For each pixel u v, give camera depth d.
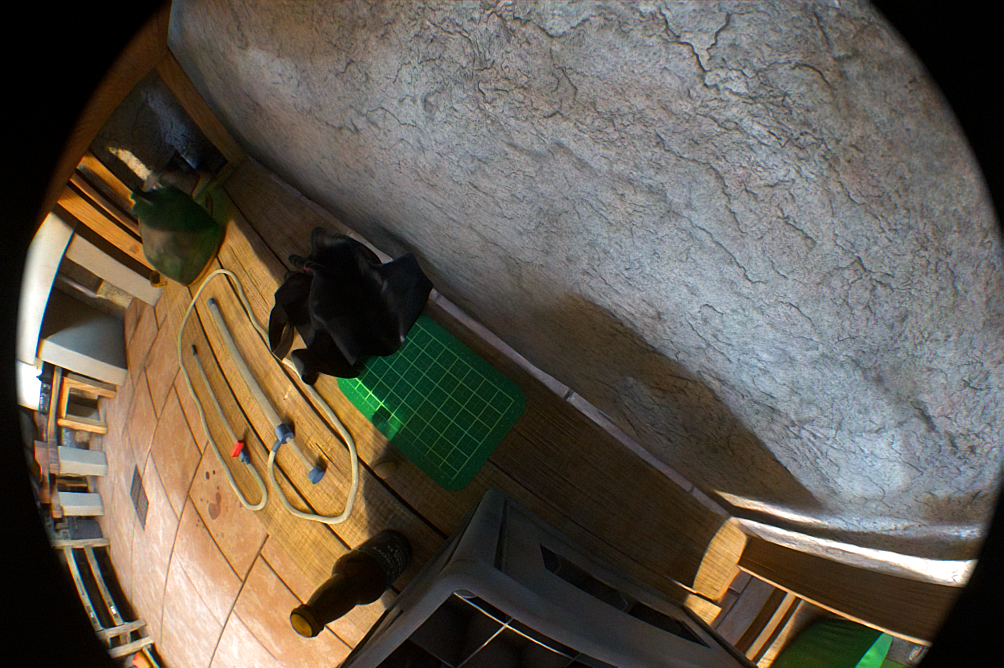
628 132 0.096
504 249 0.270
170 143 0.465
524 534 0.276
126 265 0.411
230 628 0.363
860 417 0.099
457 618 0.312
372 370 0.423
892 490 0.089
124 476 0.434
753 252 0.104
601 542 0.367
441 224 0.310
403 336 0.421
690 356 0.207
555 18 0.063
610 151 0.111
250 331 0.442
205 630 0.333
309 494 0.375
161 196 0.338
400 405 0.411
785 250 0.089
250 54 0.142
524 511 0.358
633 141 0.099
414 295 0.424
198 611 0.353
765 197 0.080
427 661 0.207
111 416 0.491
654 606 0.264
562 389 0.563
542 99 0.103
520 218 0.211
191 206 0.369
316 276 0.380
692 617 0.278
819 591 0.168
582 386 0.490
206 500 0.471
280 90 0.205
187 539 0.427
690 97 0.067
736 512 0.452
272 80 0.189
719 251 0.121
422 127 0.171
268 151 0.517
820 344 0.105
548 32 0.070
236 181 0.572
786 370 0.139
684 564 0.353
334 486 0.381
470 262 0.355
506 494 0.370
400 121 0.178
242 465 0.379
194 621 0.332
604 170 0.126
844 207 0.054
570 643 0.115
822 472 0.161
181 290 0.475
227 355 0.430
